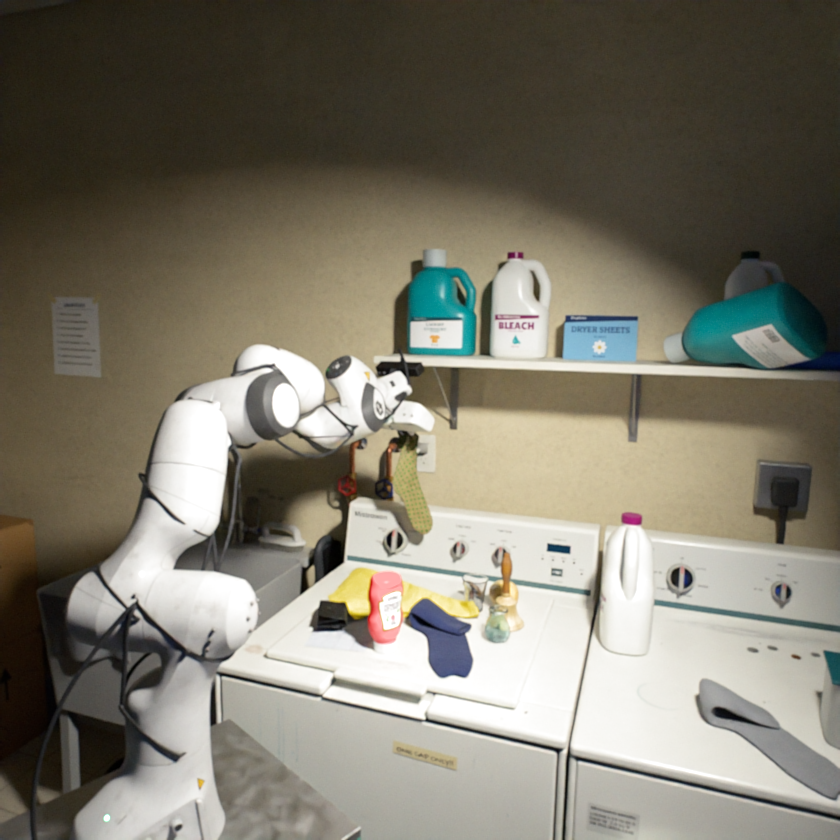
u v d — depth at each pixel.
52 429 2.447
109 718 1.736
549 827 1.094
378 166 1.886
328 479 2.081
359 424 1.368
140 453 2.322
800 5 1.499
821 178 1.531
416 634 1.367
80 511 2.456
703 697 1.117
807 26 1.500
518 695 1.152
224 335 2.138
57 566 2.535
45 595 1.725
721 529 1.709
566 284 1.756
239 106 2.007
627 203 1.678
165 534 0.878
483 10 1.731
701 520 1.723
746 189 1.585
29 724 2.465
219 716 1.303
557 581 1.632
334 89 1.898
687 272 1.653
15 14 2.243
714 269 1.632
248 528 2.132
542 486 1.853
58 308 2.356
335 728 1.211
